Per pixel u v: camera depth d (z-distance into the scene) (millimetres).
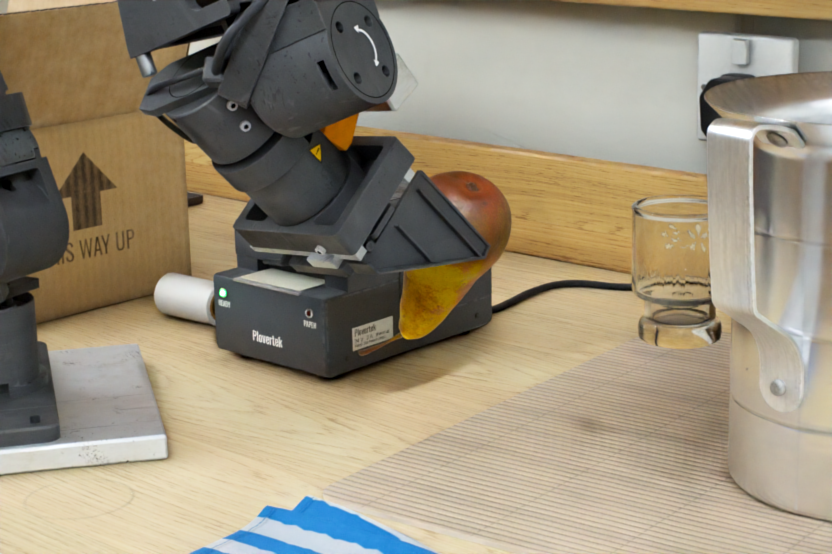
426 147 1614
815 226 931
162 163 1445
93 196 1402
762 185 954
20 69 1314
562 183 1518
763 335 954
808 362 951
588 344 1304
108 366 1224
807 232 935
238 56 953
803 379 952
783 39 1359
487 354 1286
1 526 995
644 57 1487
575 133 1551
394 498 1017
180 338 1341
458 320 1311
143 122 1425
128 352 1255
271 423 1152
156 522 996
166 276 1392
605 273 1497
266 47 946
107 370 1216
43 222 1111
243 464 1081
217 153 1003
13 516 1009
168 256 1465
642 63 1489
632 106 1505
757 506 993
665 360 1254
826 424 953
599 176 1490
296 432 1135
